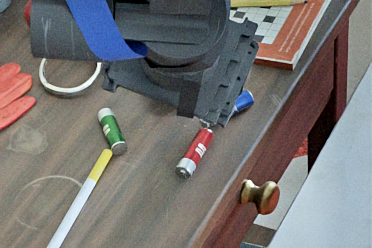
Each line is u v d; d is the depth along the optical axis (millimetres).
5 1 1005
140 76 697
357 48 1542
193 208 770
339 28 911
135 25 591
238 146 809
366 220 753
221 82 690
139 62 698
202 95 691
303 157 1638
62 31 599
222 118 712
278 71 866
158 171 806
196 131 831
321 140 1080
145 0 591
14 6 1014
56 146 850
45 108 889
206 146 802
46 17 597
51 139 858
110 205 788
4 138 870
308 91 941
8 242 780
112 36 585
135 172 810
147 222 768
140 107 866
